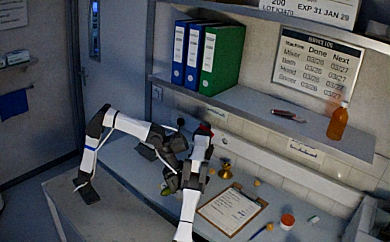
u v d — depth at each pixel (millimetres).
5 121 2077
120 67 2032
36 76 2200
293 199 1341
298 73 1150
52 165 2666
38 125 2386
